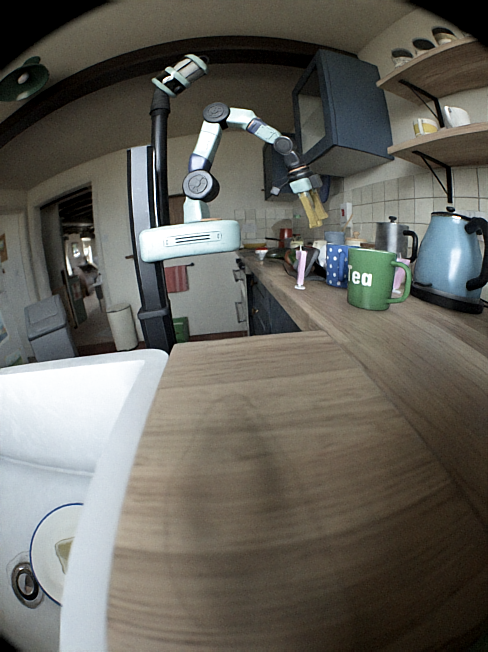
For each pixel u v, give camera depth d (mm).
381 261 297
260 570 66
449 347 223
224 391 175
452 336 250
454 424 122
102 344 2566
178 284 2252
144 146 369
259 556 72
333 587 56
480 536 52
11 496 220
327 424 140
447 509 73
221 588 58
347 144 633
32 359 2292
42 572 122
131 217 451
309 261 575
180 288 2280
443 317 319
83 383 248
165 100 400
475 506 68
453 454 101
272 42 394
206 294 2456
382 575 56
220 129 414
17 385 231
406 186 660
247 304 1471
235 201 2046
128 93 688
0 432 262
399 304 377
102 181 1669
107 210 1840
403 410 144
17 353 1253
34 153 810
